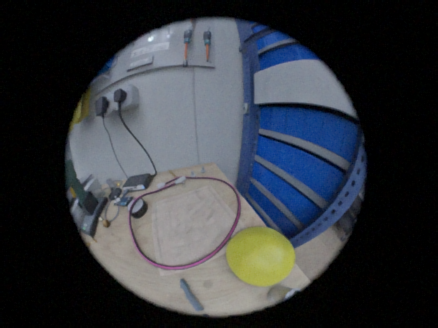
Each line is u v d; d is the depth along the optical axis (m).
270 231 0.073
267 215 0.348
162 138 0.282
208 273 0.066
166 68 0.156
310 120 0.128
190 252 0.094
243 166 0.382
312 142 0.142
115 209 0.130
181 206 0.176
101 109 0.080
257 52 0.133
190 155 0.356
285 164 0.243
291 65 0.073
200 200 0.194
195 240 0.113
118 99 0.104
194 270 0.069
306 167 0.171
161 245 0.096
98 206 0.096
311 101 0.089
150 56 0.089
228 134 0.371
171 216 0.152
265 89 0.190
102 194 0.156
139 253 0.067
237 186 0.466
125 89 0.111
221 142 0.378
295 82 0.098
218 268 0.074
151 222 0.132
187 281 0.052
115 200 0.152
